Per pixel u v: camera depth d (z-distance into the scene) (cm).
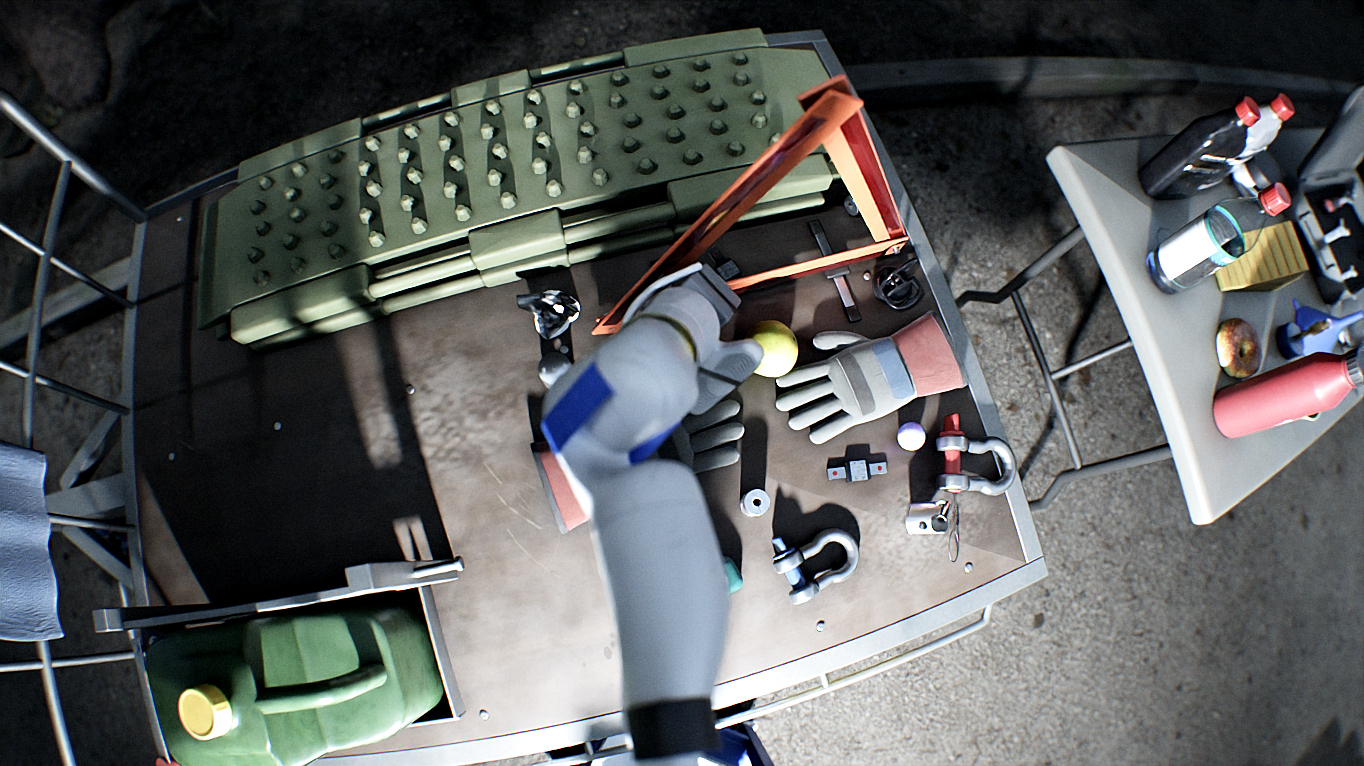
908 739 118.8
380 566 47.1
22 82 141.9
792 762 116.5
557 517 67.3
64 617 104.0
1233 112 59.6
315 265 68.6
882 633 68.8
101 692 99.9
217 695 35.5
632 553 31.7
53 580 42.8
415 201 71.8
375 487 69.4
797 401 74.7
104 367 127.6
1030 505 121.1
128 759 95.3
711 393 55.5
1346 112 62.8
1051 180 168.9
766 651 67.5
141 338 71.6
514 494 70.8
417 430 72.0
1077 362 104.1
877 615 69.5
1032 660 126.0
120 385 126.6
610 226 73.7
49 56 138.8
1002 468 76.1
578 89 77.9
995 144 170.8
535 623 66.4
